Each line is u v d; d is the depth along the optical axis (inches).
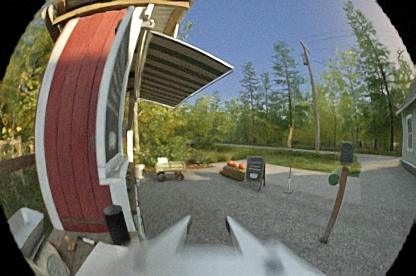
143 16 21.98
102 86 9.82
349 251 24.01
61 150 16.08
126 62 21.70
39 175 11.54
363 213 43.10
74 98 17.37
